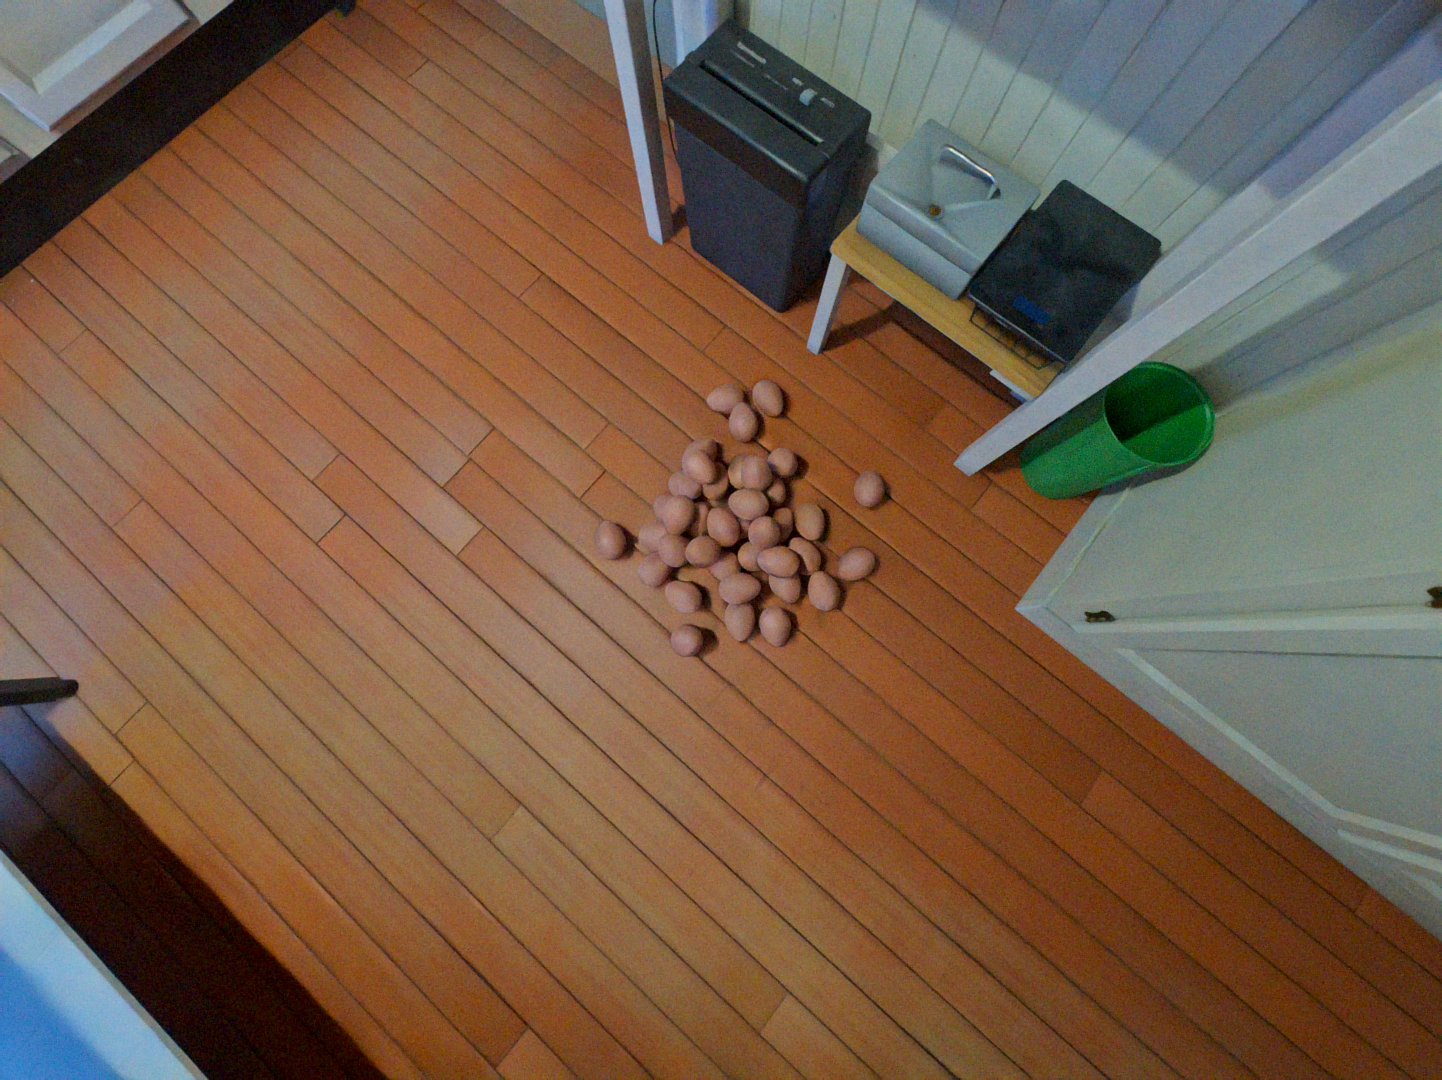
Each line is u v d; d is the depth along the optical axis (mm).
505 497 1049
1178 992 885
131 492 1052
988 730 964
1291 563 535
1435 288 588
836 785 947
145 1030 680
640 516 1040
